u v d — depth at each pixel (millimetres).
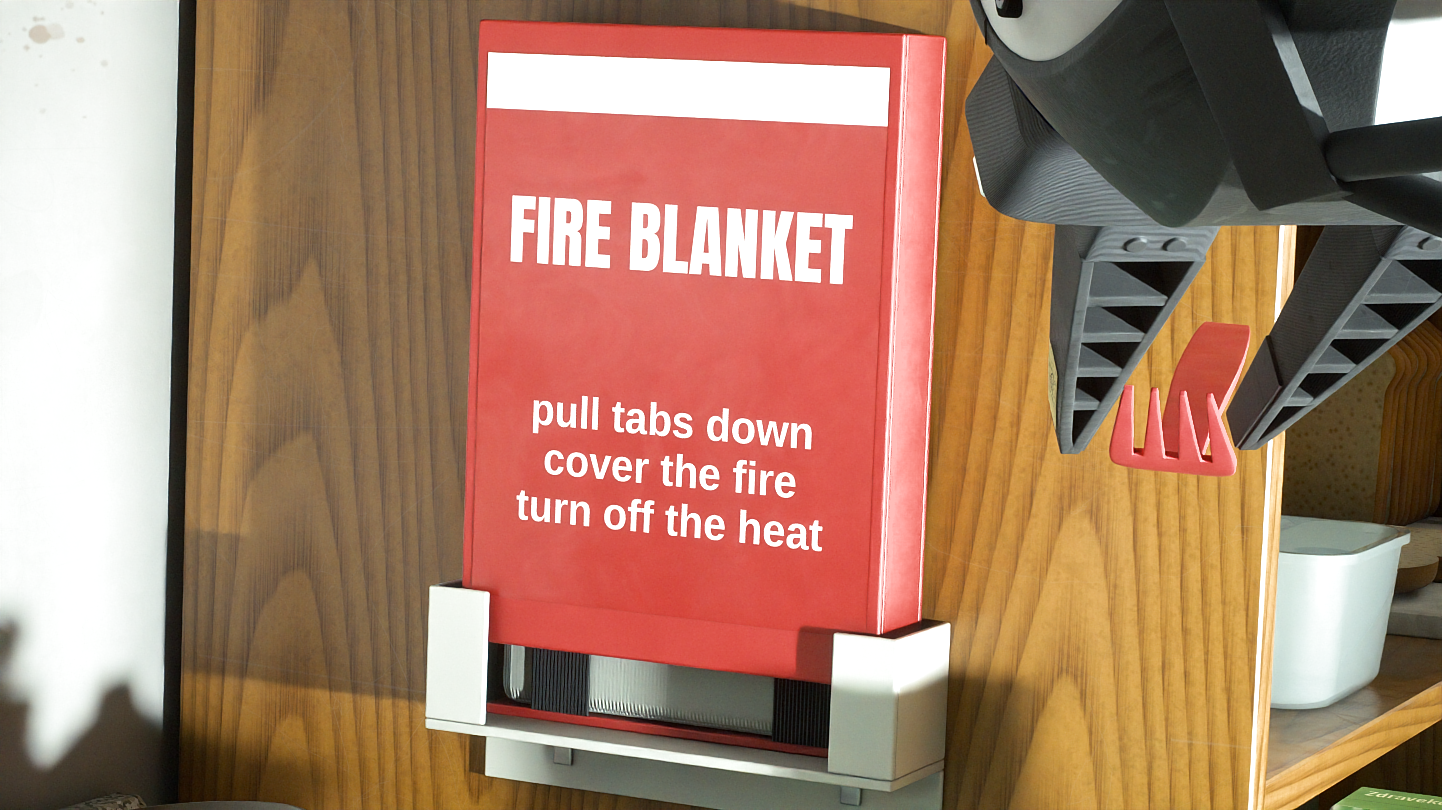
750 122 1210
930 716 1226
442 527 1328
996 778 1234
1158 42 421
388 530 1339
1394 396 1793
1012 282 1217
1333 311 706
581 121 1240
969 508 1231
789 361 1210
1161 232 664
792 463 1213
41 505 1314
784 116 1204
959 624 1236
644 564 1241
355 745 1353
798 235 1205
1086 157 456
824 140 1198
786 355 1210
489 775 1323
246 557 1369
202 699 1384
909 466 1216
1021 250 1215
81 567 1340
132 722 1379
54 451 1318
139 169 1354
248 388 1363
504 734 1265
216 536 1375
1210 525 1192
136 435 1366
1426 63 418
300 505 1356
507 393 1261
